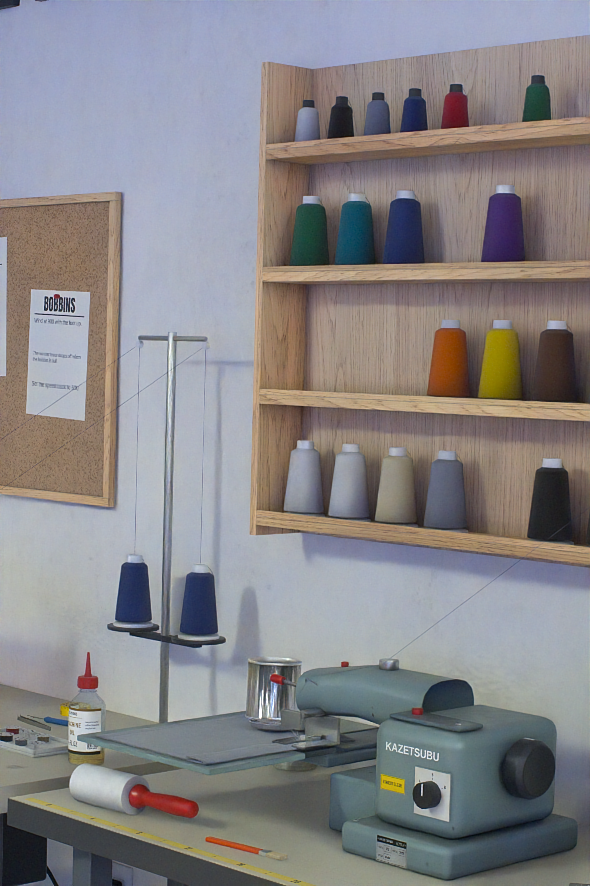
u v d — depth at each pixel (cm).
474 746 229.0
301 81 289.9
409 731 232.6
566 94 256.7
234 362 306.6
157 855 239.6
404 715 235.4
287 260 289.8
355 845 236.1
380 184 281.5
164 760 241.8
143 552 323.6
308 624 295.3
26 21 345.6
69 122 336.8
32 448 343.1
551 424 259.3
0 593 353.5
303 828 249.8
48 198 338.1
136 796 252.8
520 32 263.7
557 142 253.1
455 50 272.3
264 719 263.9
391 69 279.6
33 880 287.3
